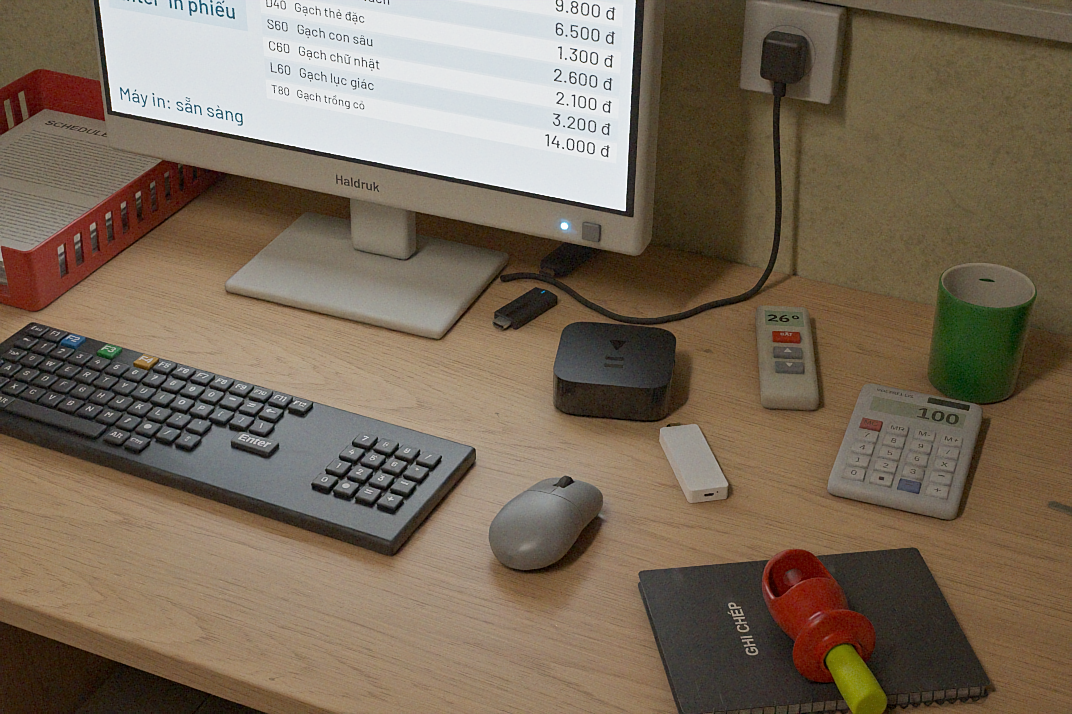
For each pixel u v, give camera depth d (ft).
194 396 4.719
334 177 5.205
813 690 3.802
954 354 4.785
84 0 6.118
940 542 4.316
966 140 5.023
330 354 5.019
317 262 5.398
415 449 4.519
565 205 4.944
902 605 4.049
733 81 5.238
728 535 4.327
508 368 4.969
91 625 4.009
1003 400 4.865
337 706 3.794
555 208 4.962
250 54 5.098
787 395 4.775
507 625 4.028
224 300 5.271
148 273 5.405
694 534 4.329
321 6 4.925
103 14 5.231
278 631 3.999
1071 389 4.918
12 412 4.649
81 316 5.179
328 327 5.146
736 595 4.071
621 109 4.722
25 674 6.863
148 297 5.279
